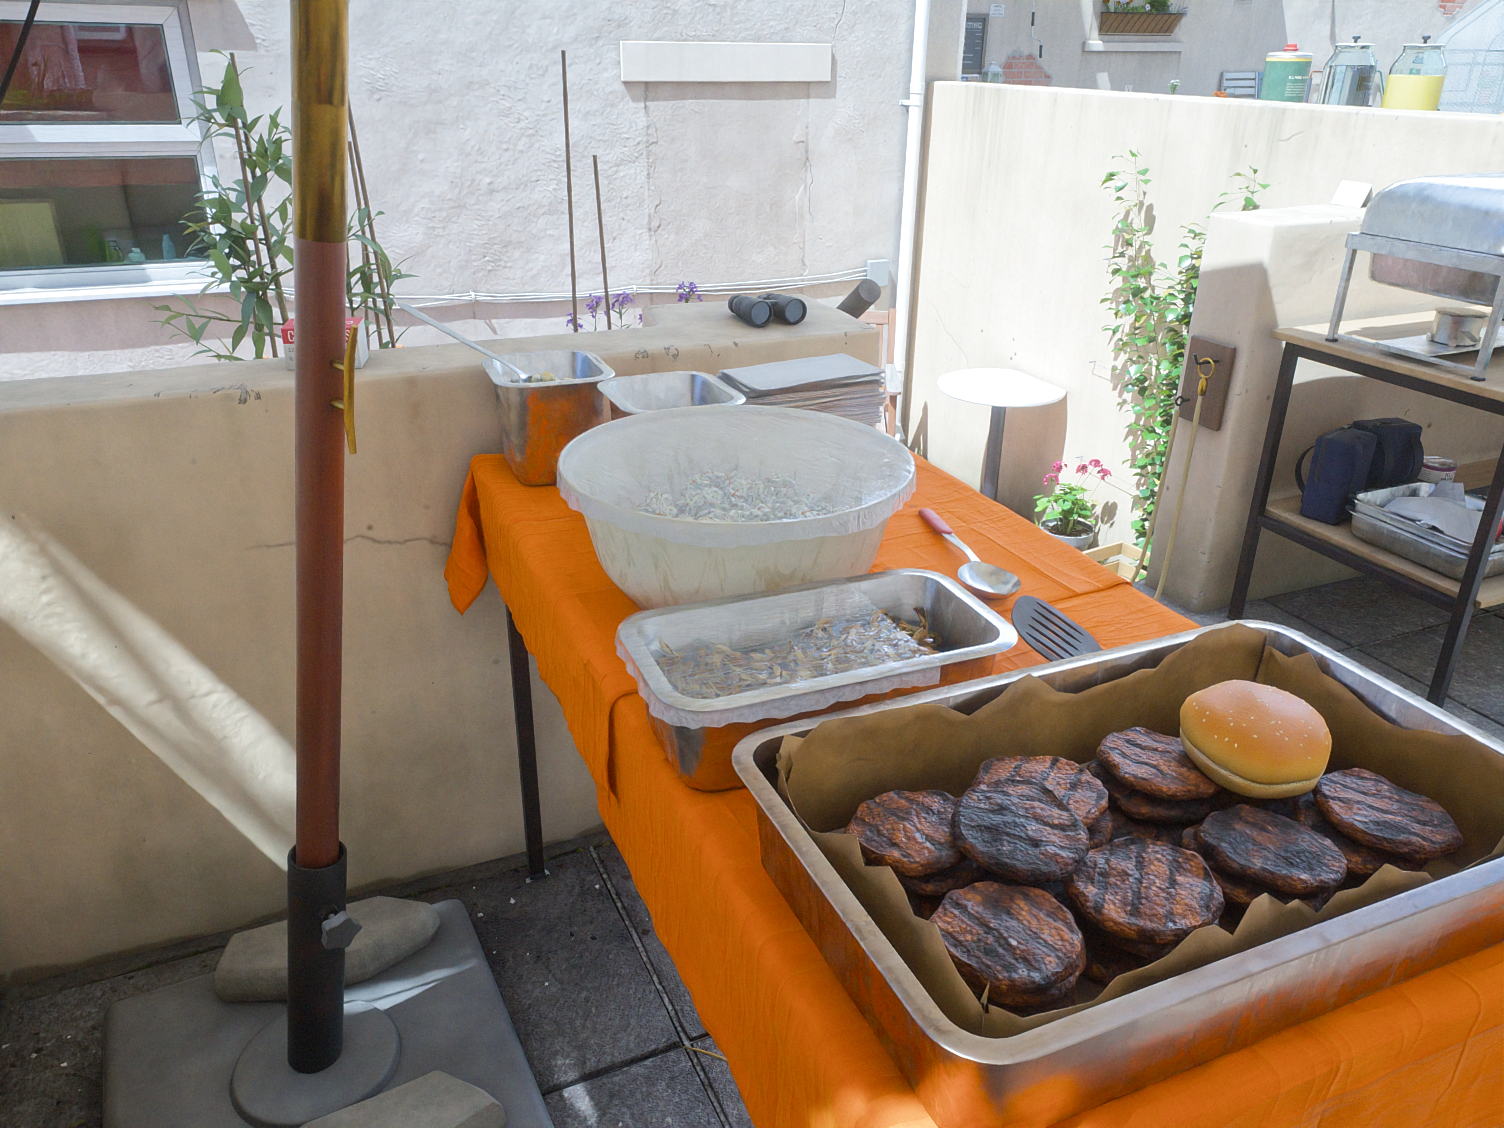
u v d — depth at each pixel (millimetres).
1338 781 840
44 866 1660
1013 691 894
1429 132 3590
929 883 759
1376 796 829
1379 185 3767
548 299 5577
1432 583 2369
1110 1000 633
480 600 1780
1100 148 4905
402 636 1751
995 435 5500
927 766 889
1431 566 2403
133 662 1600
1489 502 2206
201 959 1769
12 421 1428
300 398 1151
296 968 1413
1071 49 10315
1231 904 792
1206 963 651
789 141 5784
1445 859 864
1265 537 2879
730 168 5710
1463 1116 812
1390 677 2605
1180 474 2852
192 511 1555
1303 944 648
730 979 846
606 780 1097
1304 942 650
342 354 1151
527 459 1531
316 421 1157
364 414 1597
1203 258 2679
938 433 6420
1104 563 5302
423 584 1731
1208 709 843
